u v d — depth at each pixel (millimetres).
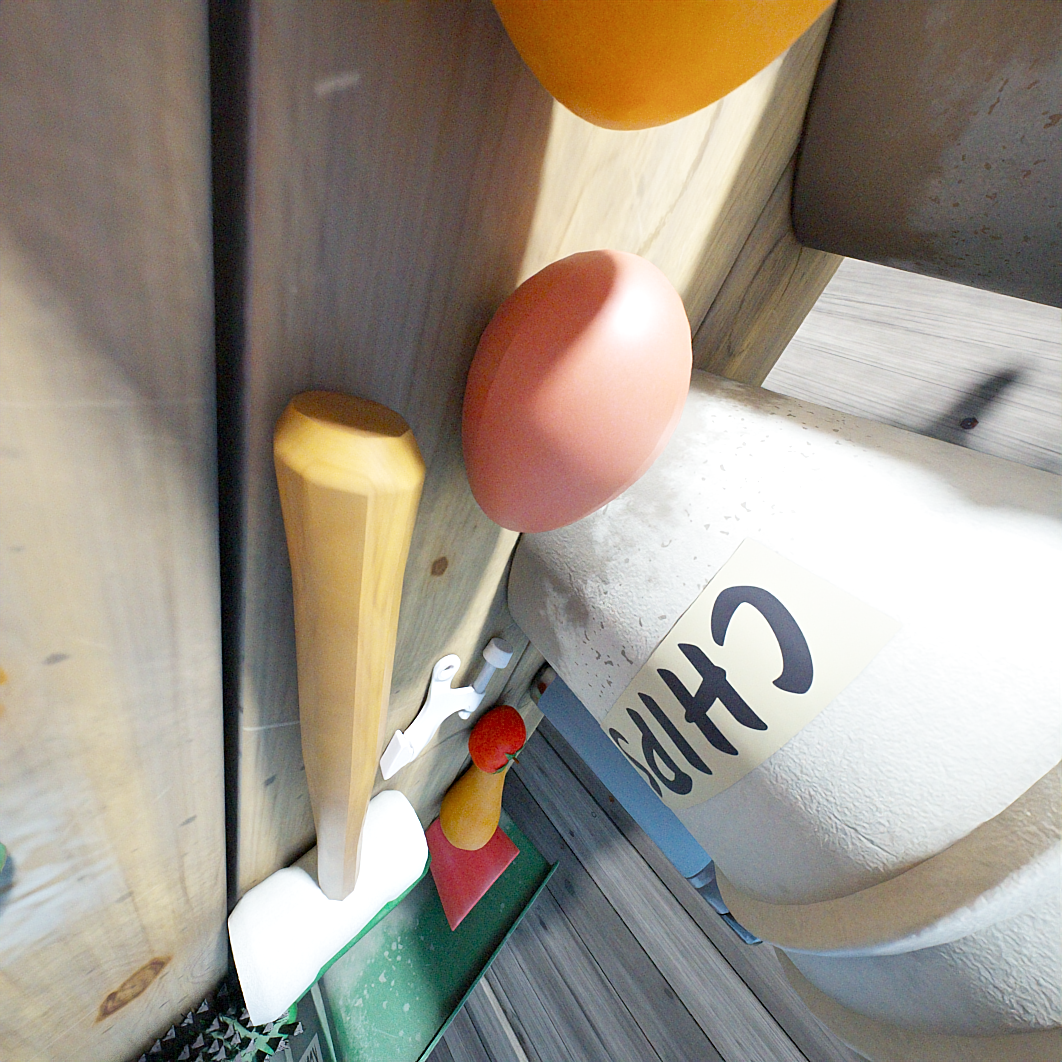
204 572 89
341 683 96
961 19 109
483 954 443
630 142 102
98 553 73
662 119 55
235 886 203
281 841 201
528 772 718
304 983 187
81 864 115
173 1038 237
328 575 77
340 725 106
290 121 58
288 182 62
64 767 93
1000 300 287
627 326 72
